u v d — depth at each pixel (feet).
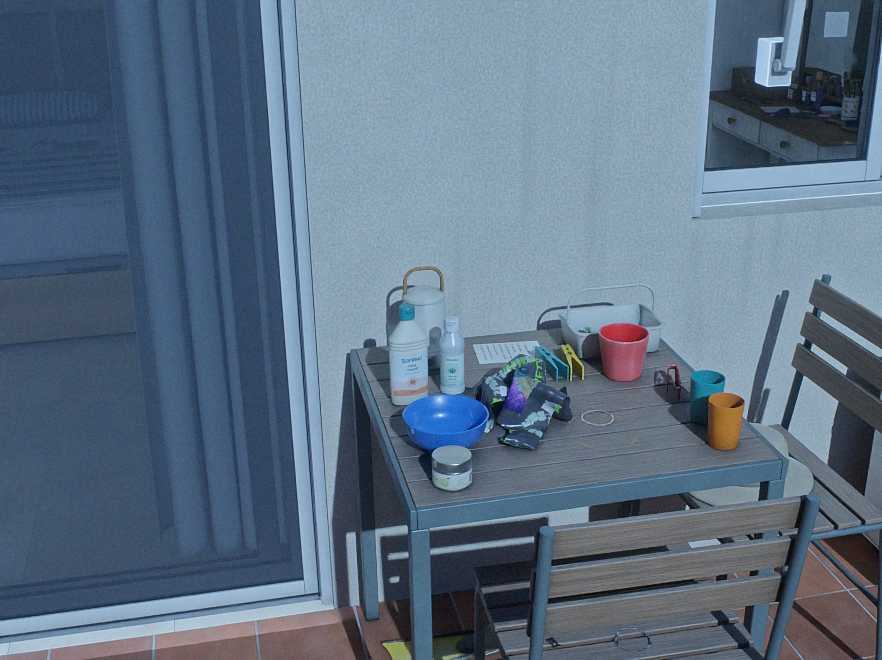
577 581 5.464
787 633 8.690
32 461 8.274
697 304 8.766
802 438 9.515
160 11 7.270
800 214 8.664
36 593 8.705
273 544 9.016
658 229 8.436
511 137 7.896
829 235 8.798
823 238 8.796
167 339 8.148
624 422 6.954
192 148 7.660
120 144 7.540
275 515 8.917
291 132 7.575
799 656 8.435
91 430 8.286
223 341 8.252
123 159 7.583
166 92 7.477
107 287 7.899
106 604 8.884
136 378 8.209
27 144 7.401
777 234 8.687
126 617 8.937
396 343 7.038
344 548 8.899
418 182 7.869
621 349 7.363
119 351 8.100
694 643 6.313
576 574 5.436
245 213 7.920
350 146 7.661
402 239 8.006
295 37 7.339
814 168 8.950
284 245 8.044
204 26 7.369
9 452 8.206
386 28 7.408
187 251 7.930
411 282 8.150
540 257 8.305
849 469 9.768
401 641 8.651
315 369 8.290
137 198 7.706
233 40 7.446
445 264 8.155
